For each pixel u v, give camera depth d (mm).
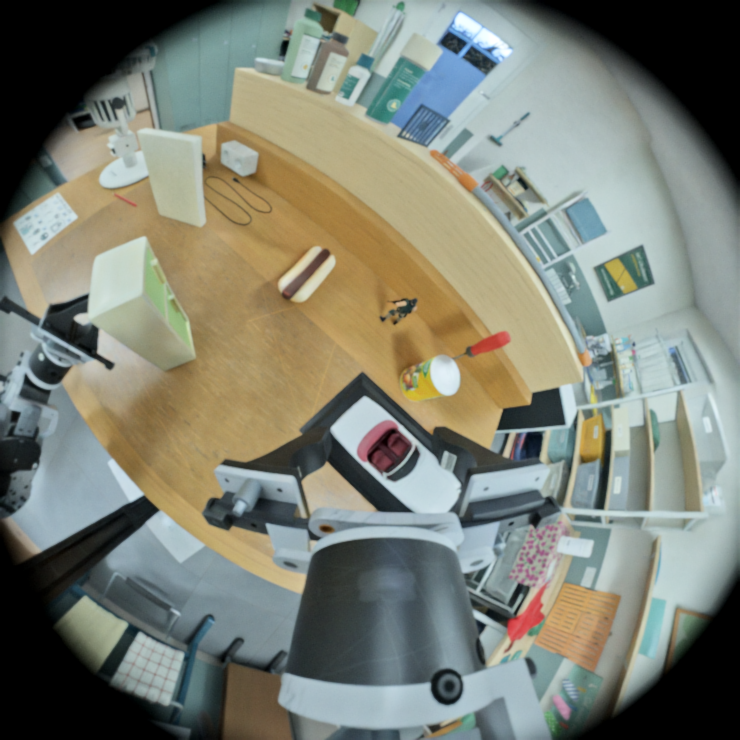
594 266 1508
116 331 117
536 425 855
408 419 180
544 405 804
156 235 257
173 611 434
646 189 565
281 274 391
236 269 346
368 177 342
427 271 428
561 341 392
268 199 402
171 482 230
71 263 134
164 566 577
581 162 807
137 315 126
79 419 491
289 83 181
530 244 1864
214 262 325
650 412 829
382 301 494
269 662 598
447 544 58
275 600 832
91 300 80
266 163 340
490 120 961
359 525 65
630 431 1137
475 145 1258
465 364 572
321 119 246
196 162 173
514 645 575
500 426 1033
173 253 280
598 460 1067
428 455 146
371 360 449
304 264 380
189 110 588
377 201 383
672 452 674
